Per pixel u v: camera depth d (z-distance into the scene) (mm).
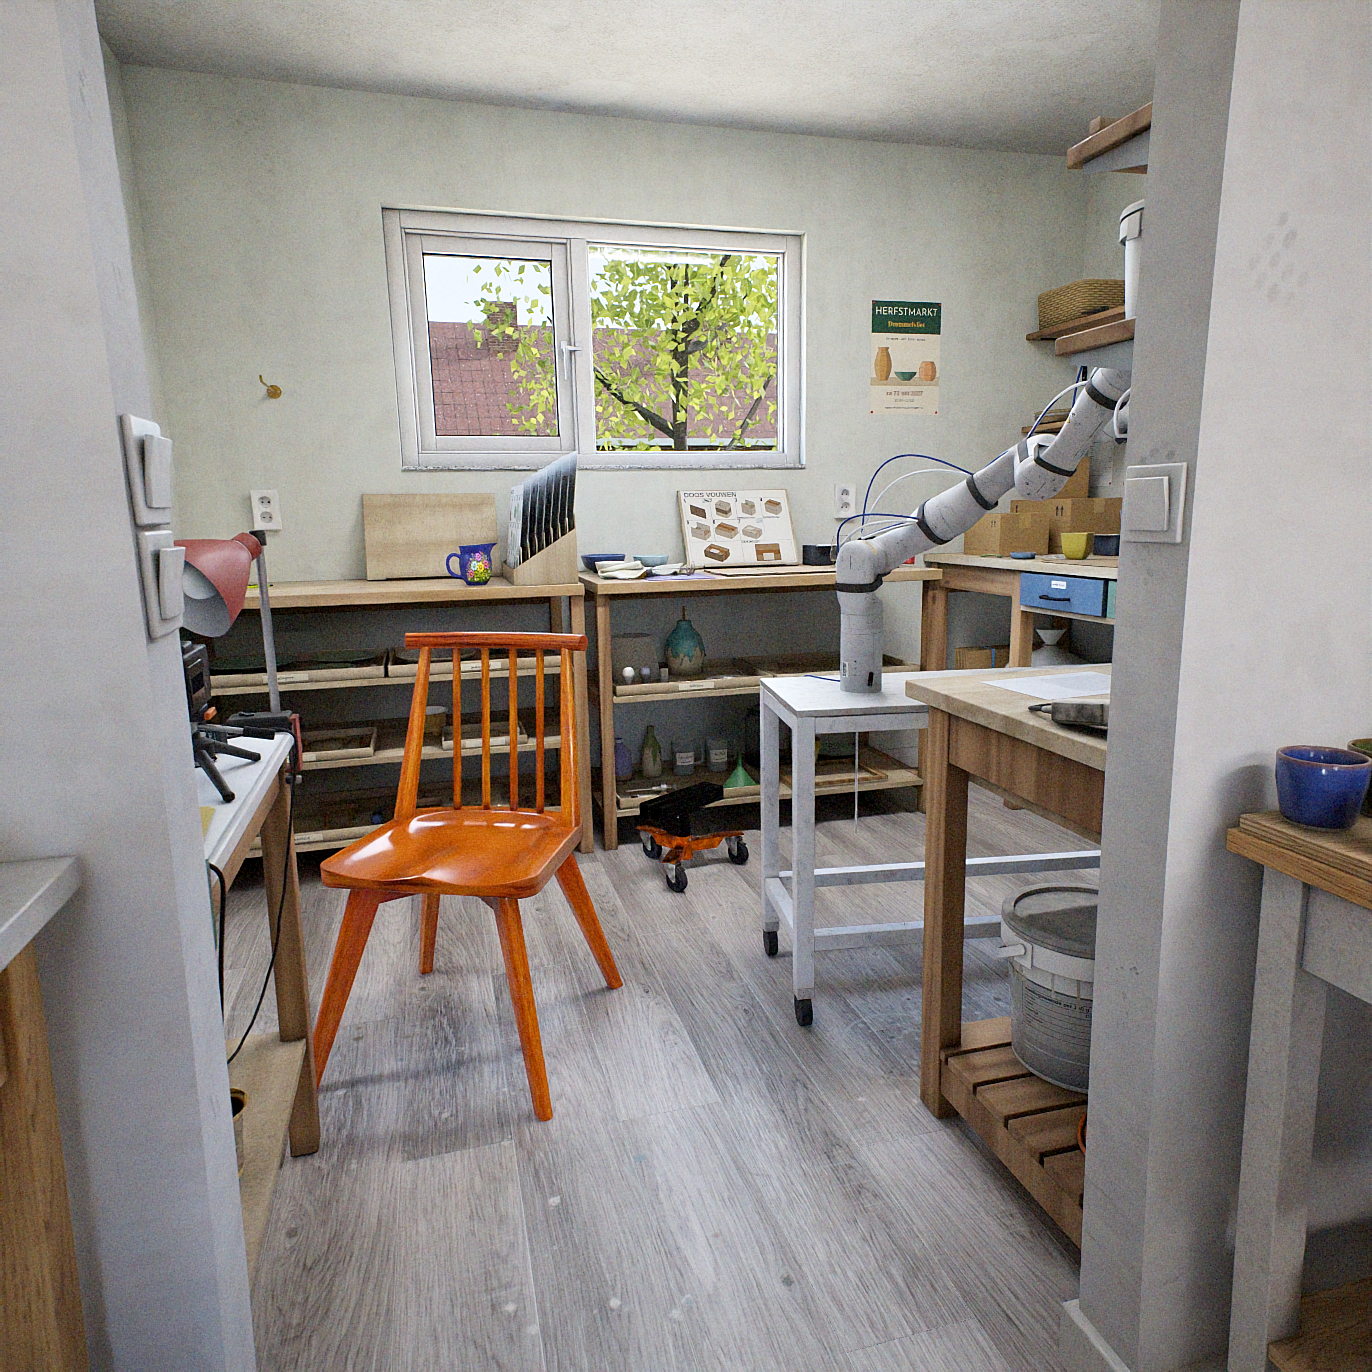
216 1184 824
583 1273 1403
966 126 3420
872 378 3682
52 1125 703
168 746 756
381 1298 1370
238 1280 885
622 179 3310
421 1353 1282
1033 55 2902
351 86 3020
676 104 3176
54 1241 698
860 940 2016
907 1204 1526
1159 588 1002
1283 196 920
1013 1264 1408
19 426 672
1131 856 1070
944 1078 1698
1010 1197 1539
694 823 3349
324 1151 1680
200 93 2940
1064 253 3816
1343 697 1048
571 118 3234
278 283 3077
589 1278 1394
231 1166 880
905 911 2600
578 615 2938
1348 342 969
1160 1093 1072
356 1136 1717
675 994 2181
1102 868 1118
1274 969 996
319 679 2776
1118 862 1091
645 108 3203
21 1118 666
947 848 1635
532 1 2535
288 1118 1436
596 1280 1390
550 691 3542
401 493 3282
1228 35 887
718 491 3574
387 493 3270
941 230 3659
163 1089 774
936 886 1668
